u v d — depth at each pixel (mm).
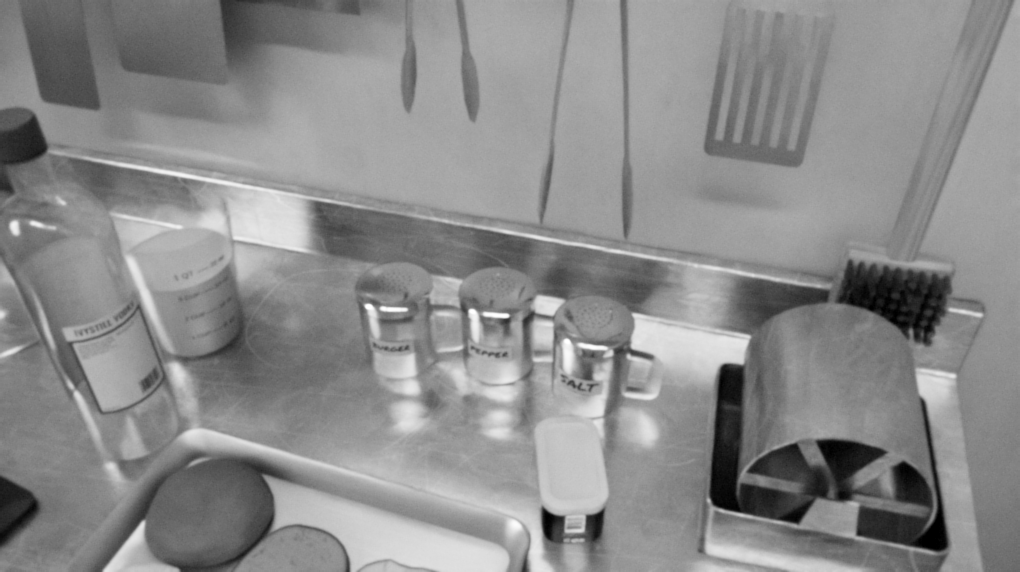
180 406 813
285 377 842
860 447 728
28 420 800
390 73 849
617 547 690
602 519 685
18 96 1024
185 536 668
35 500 723
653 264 862
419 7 795
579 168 850
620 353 756
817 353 650
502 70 809
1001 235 761
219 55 809
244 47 882
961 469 748
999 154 718
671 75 762
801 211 806
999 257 774
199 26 801
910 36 683
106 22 916
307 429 789
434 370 848
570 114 816
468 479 744
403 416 801
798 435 595
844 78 718
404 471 751
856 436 581
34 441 781
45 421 799
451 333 889
